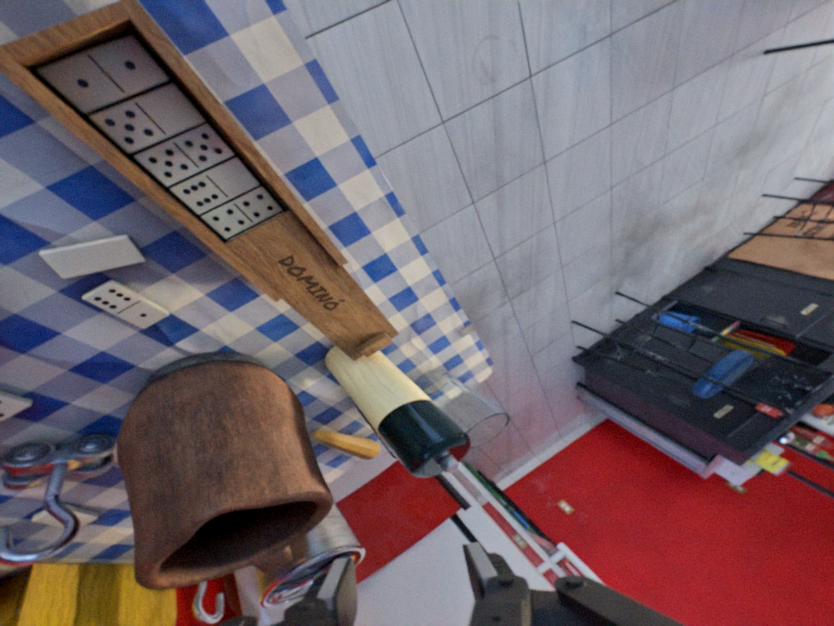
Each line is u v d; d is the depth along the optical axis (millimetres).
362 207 307
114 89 177
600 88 1249
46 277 232
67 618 350
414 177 1112
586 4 1047
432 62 941
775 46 1562
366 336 338
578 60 1143
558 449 3476
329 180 281
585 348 2374
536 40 1039
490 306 1695
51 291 238
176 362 302
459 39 939
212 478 195
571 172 1425
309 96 242
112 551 411
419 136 1042
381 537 727
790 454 2917
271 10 208
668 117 1505
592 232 1733
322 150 266
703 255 2534
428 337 455
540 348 2190
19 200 205
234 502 181
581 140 1350
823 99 2036
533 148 1265
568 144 1331
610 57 1193
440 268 1394
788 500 2700
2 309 231
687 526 2751
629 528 2843
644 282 2337
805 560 2434
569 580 104
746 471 1893
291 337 353
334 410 451
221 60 210
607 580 2642
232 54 211
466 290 1544
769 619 2279
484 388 2152
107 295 248
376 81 905
